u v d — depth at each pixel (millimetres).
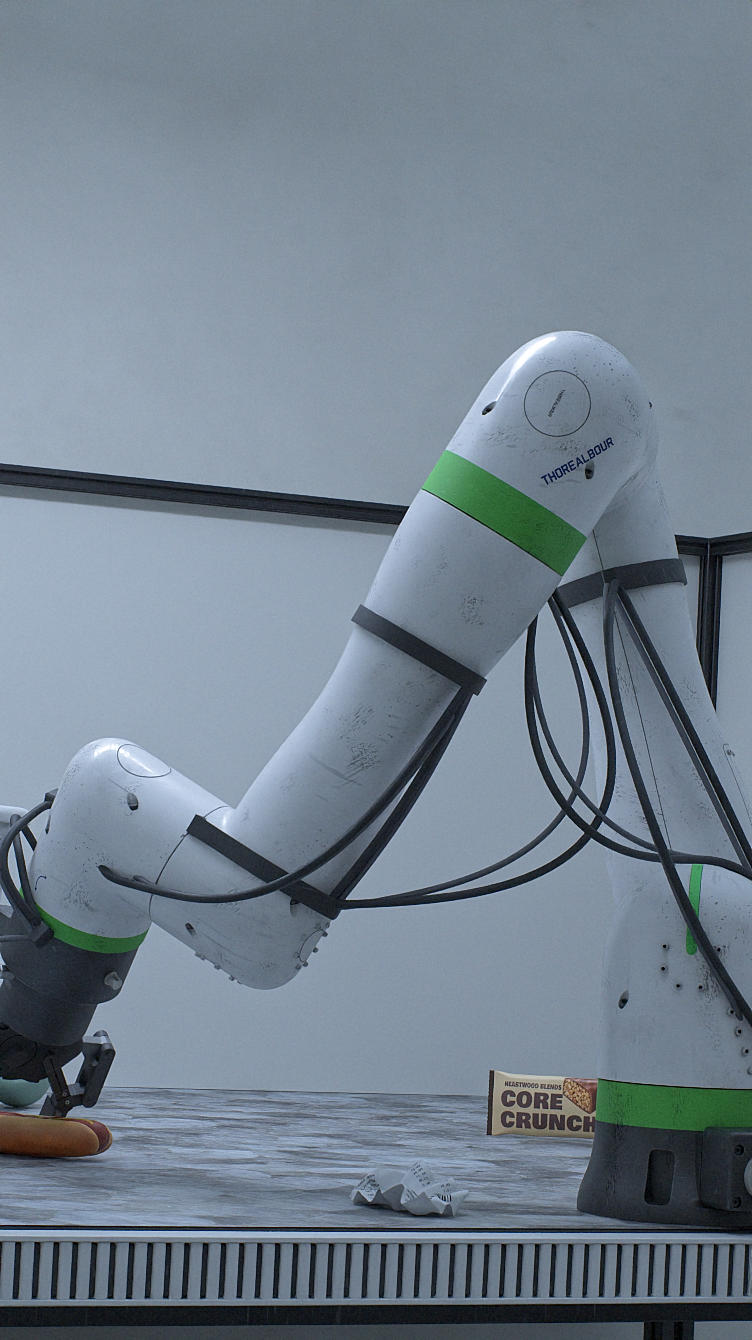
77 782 2399
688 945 2272
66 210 3509
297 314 3617
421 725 2356
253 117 3605
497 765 3629
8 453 3470
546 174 3755
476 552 2324
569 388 2322
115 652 3448
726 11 3865
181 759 3474
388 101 3674
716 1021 2268
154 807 2379
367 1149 2774
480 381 3708
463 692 2342
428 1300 2107
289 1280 2069
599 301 3777
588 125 3780
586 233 3773
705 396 3830
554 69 3765
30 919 2419
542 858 3647
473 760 3617
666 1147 2265
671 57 3831
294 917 2346
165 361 3549
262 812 2351
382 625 2343
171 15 3569
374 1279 2093
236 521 3511
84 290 3514
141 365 3537
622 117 3800
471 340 3705
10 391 3474
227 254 3585
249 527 3517
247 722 3507
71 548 3433
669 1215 2250
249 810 2360
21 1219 2061
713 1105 2265
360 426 3643
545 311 3747
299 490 3609
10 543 3405
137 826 2374
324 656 3548
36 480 3399
